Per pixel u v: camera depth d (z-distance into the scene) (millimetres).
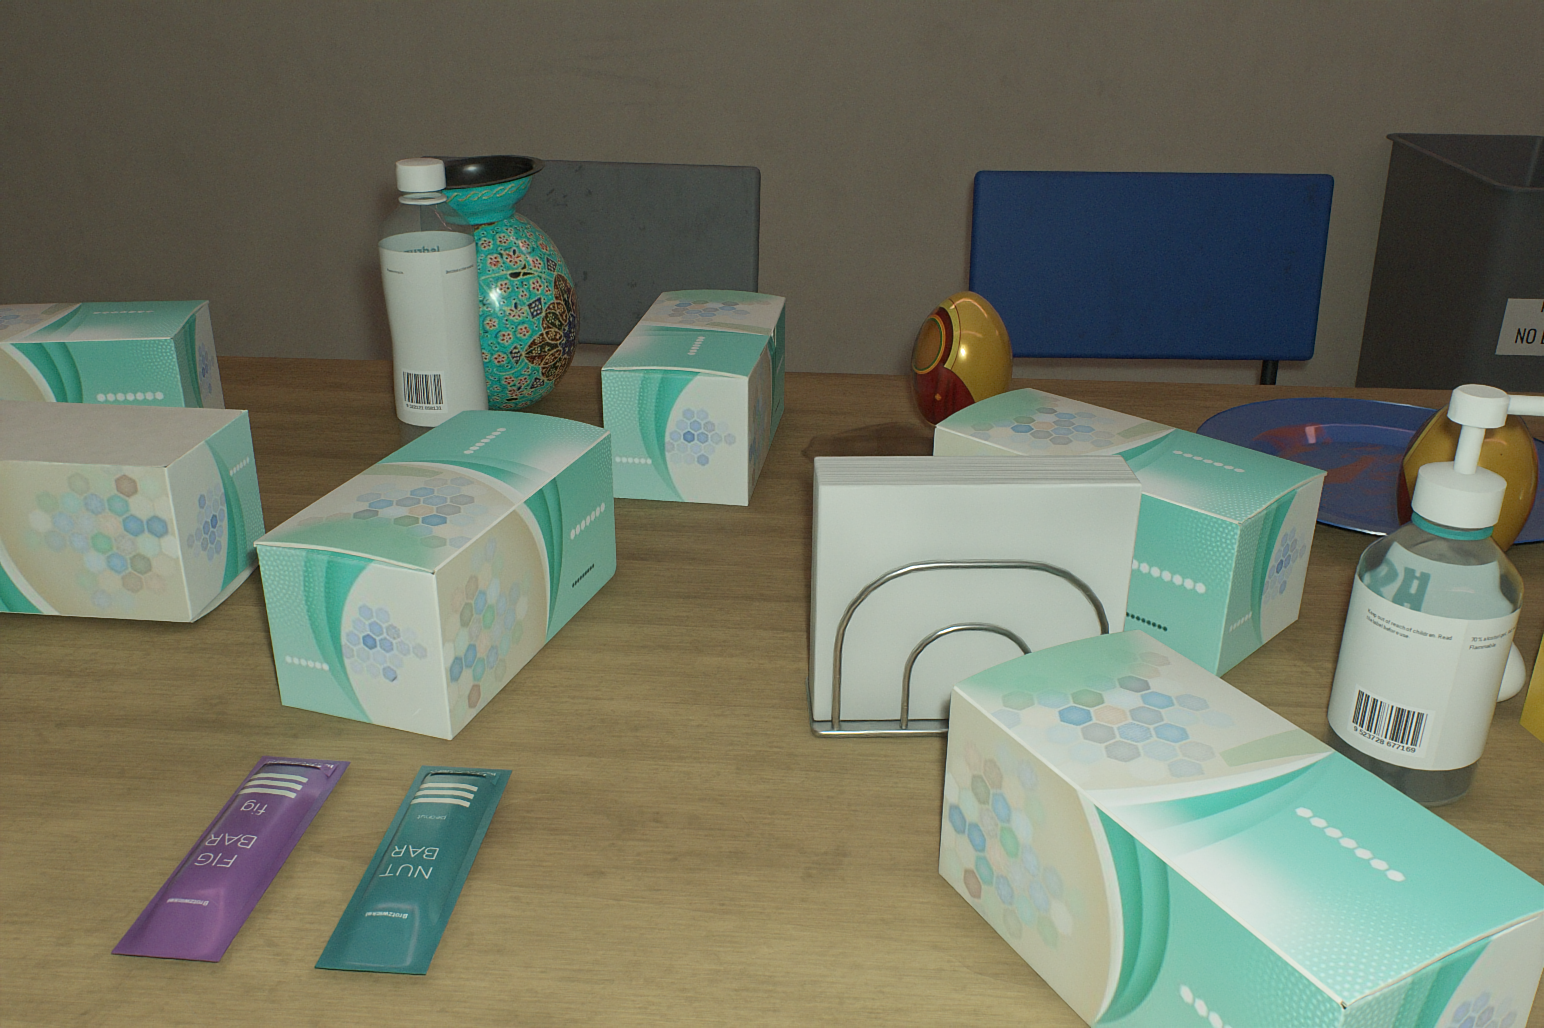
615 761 640
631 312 1674
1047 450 755
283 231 2698
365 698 661
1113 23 2447
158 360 943
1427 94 2462
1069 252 1621
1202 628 705
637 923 539
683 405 886
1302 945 399
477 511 673
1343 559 843
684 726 668
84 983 507
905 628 646
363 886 550
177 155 2650
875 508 620
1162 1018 453
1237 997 418
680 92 2543
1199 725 500
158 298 2772
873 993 506
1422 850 437
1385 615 586
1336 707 625
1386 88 2462
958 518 623
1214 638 702
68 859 572
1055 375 2718
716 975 514
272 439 1014
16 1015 492
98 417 785
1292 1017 398
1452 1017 413
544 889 557
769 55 2506
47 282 2773
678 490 911
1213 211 1606
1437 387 2244
